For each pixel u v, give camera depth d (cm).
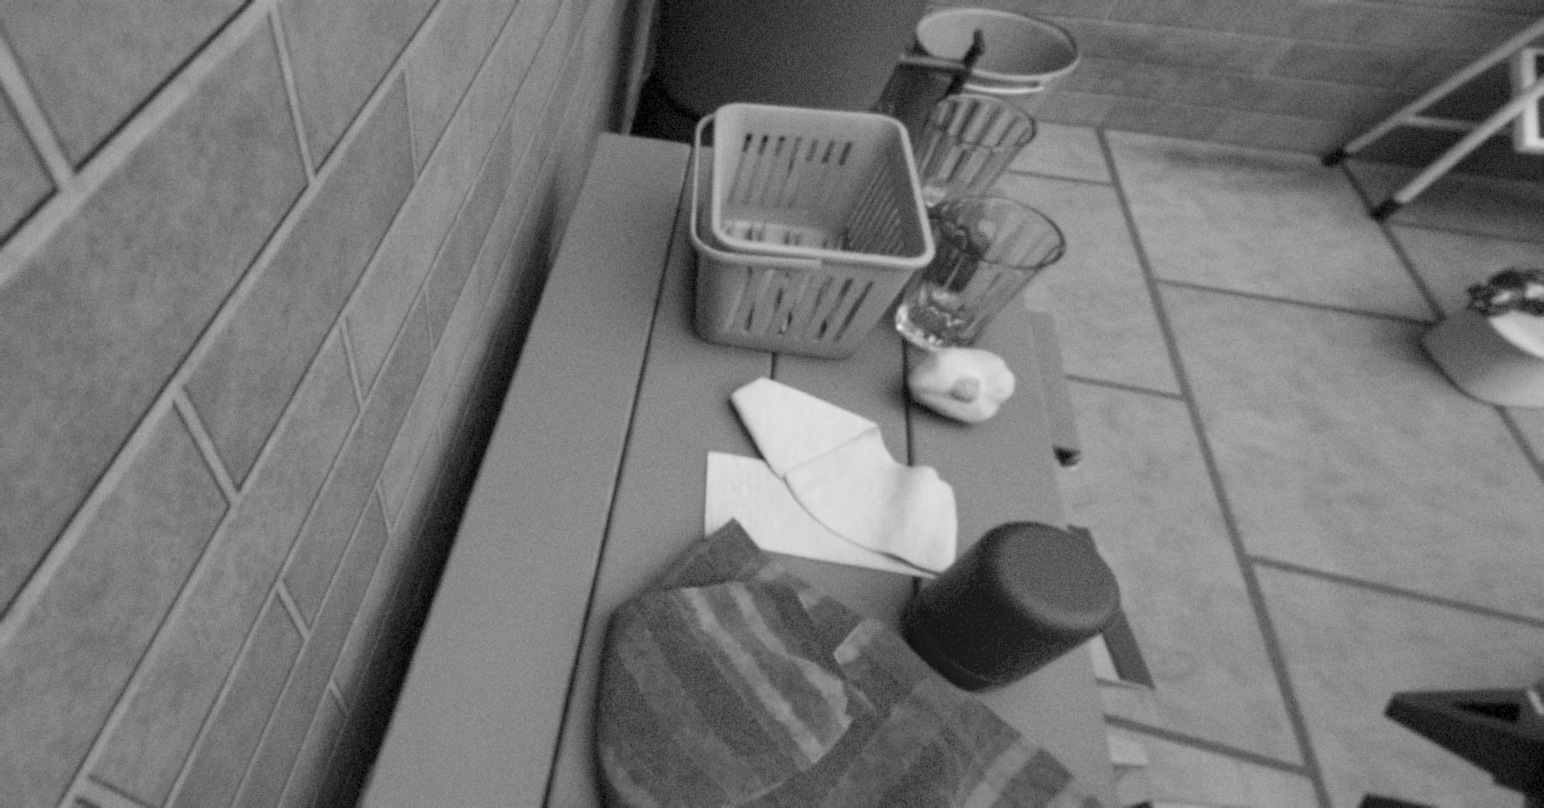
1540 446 116.4
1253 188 156.4
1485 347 120.1
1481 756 34.0
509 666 49.4
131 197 20.7
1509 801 87.8
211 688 32.3
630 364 64.8
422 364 53.0
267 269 28.8
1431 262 141.3
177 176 22.4
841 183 69.8
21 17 16.2
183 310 24.2
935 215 65.7
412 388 51.9
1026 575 40.7
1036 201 156.5
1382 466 115.4
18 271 17.6
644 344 66.2
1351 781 89.6
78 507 21.5
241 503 31.1
